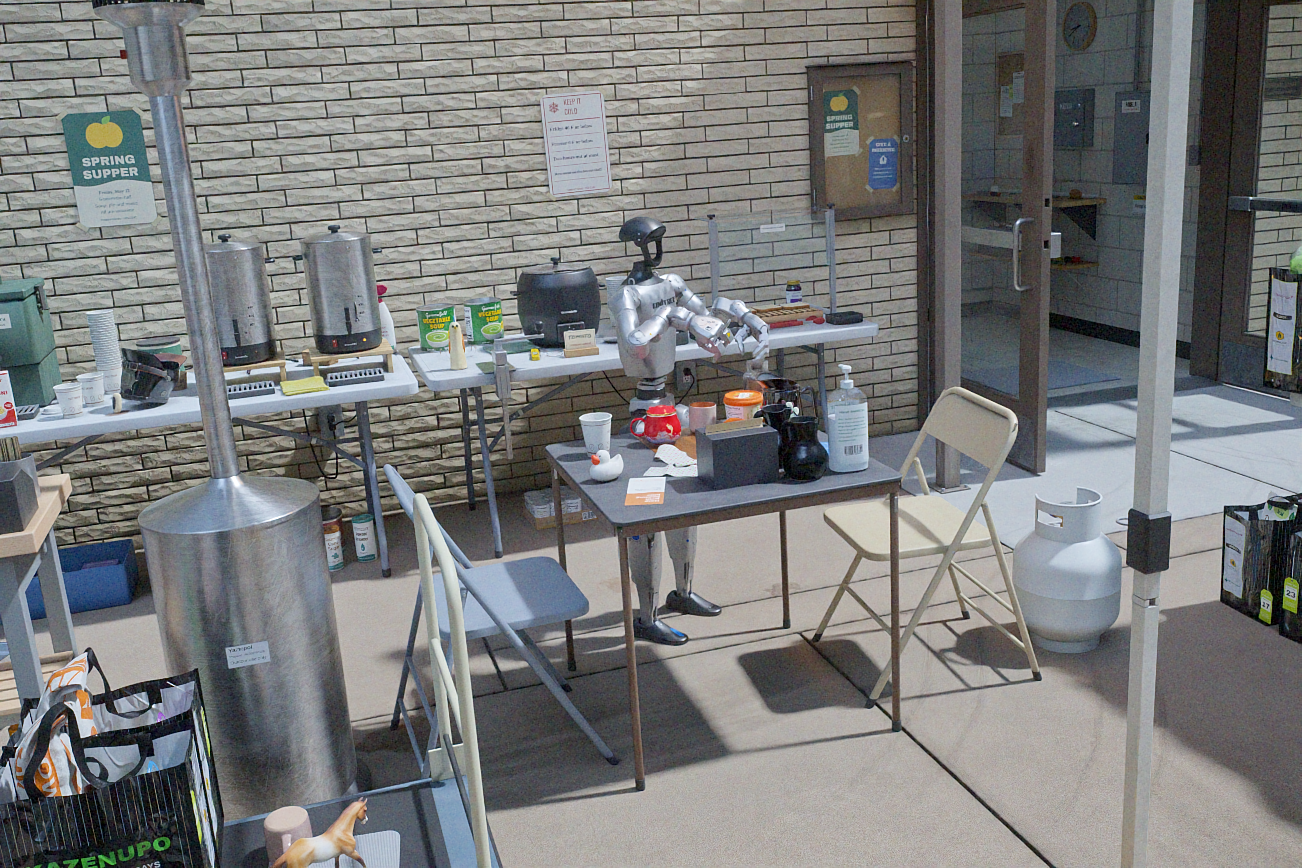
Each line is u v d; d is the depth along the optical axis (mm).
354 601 4224
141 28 2432
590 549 4583
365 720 3358
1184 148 1448
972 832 2665
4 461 2577
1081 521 3384
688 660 3597
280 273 4860
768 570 4258
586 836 2745
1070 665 3408
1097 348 7530
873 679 3402
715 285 4868
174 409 4070
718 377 5556
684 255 5358
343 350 4387
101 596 4295
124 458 4830
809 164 5452
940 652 3541
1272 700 3144
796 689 3373
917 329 5807
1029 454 5122
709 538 4617
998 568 4139
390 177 4895
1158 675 3317
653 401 3626
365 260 4370
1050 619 3423
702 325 3372
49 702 2226
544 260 5169
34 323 4161
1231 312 6265
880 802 2802
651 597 3720
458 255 5052
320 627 2771
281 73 4682
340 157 4820
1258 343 6121
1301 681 3233
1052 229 8156
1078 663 3417
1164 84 1427
